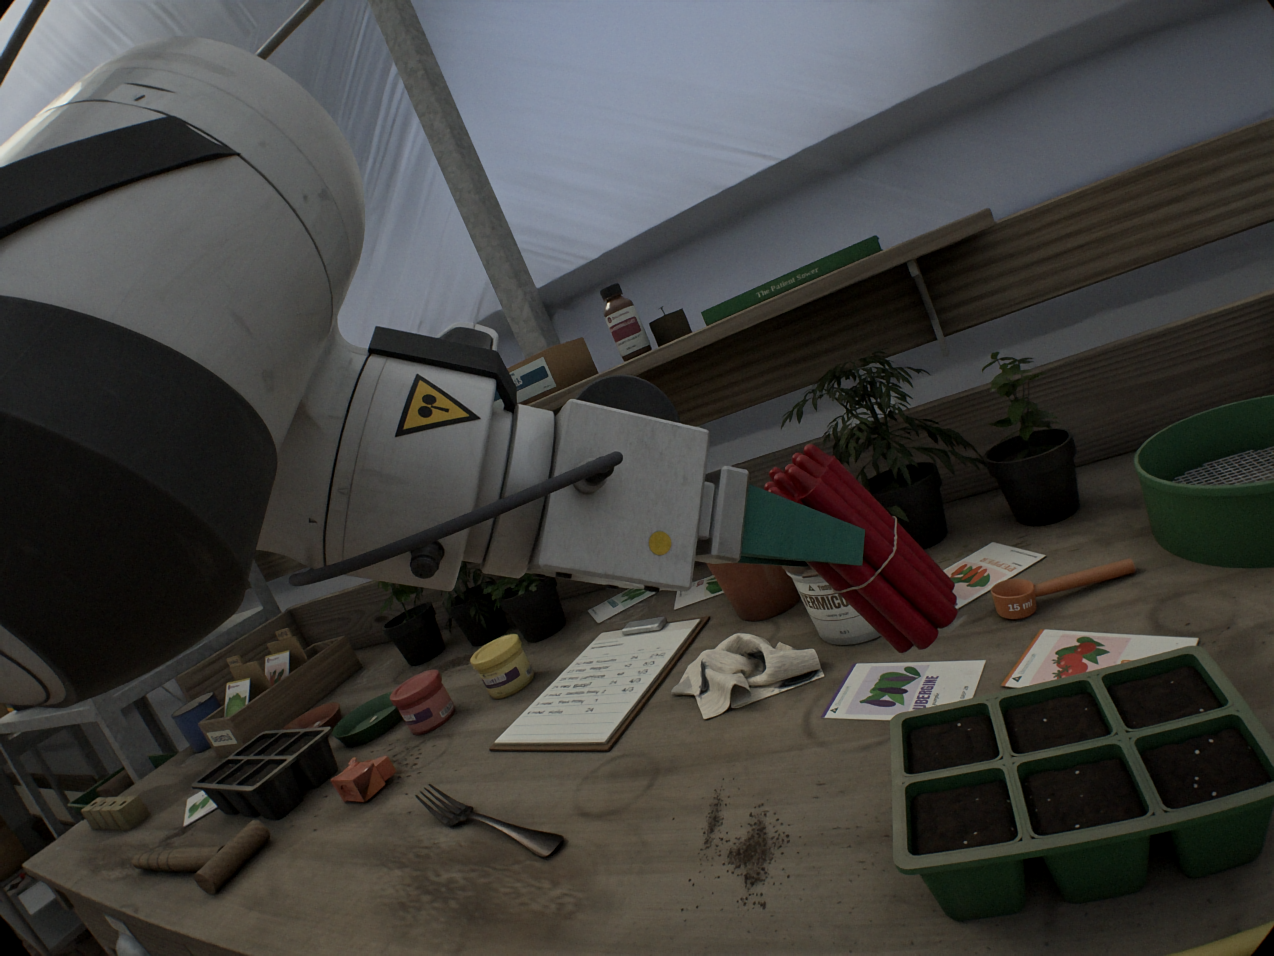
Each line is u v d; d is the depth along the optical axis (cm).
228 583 12.7
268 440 14.2
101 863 78.5
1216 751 27.5
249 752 85.2
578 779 58.6
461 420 22.8
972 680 48.9
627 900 42.1
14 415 8.7
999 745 34.2
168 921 59.0
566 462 23.6
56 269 10.3
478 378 24.8
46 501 9.1
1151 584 49.6
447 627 125.6
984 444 79.9
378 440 21.7
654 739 60.0
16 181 10.4
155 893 65.7
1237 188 66.4
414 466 22.0
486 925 44.5
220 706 115.5
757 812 45.4
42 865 84.2
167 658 12.8
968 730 37.1
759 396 96.0
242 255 13.7
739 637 64.3
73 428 9.3
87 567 9.8
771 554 26.1
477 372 25.1
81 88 13.6
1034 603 53.3
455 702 88.1
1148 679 34.1
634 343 88.3
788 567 61.9
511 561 24.8
